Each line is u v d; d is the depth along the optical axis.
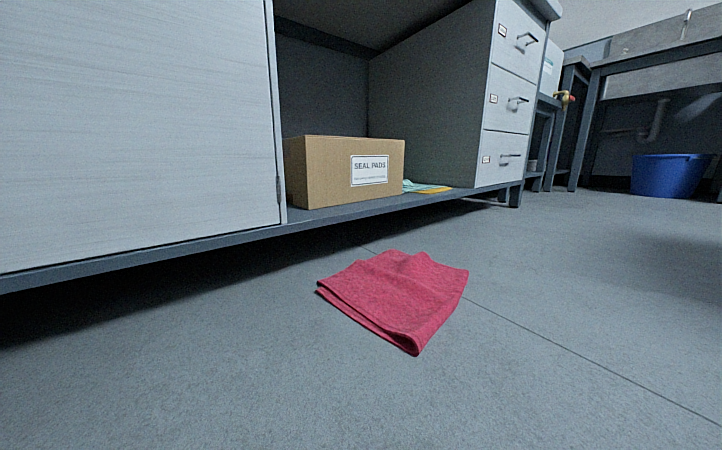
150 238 0.302
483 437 0.207
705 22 1.314
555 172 1.537
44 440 0.211
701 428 0.210
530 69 0.906
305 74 1.024
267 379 0.266
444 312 0.348
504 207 1.131
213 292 0.446
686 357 0.283
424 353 0.297
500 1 0.694
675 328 0.330
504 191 1.223
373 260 0.553
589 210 1.034
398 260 0.534
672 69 1.177
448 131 0.860
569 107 1.840
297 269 0.533
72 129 0.247
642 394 0.241
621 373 0.264
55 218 0.251
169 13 0.275
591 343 0.307
